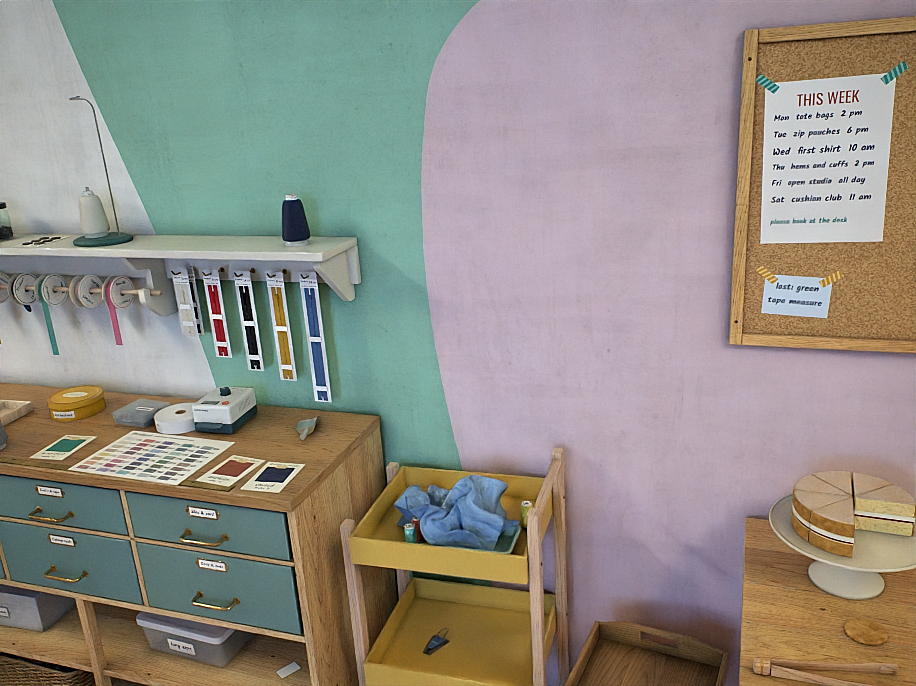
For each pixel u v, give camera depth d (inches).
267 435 76.99
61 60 79.69
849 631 55.29
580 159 65.89
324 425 78.32
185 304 80.89
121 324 88.10
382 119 70.50
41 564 78.48
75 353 91.77
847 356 63.89
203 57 74.39
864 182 59.14
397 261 74.44
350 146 72.33
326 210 75.21
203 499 67.82
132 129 79.51
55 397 85.14
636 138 63.91
